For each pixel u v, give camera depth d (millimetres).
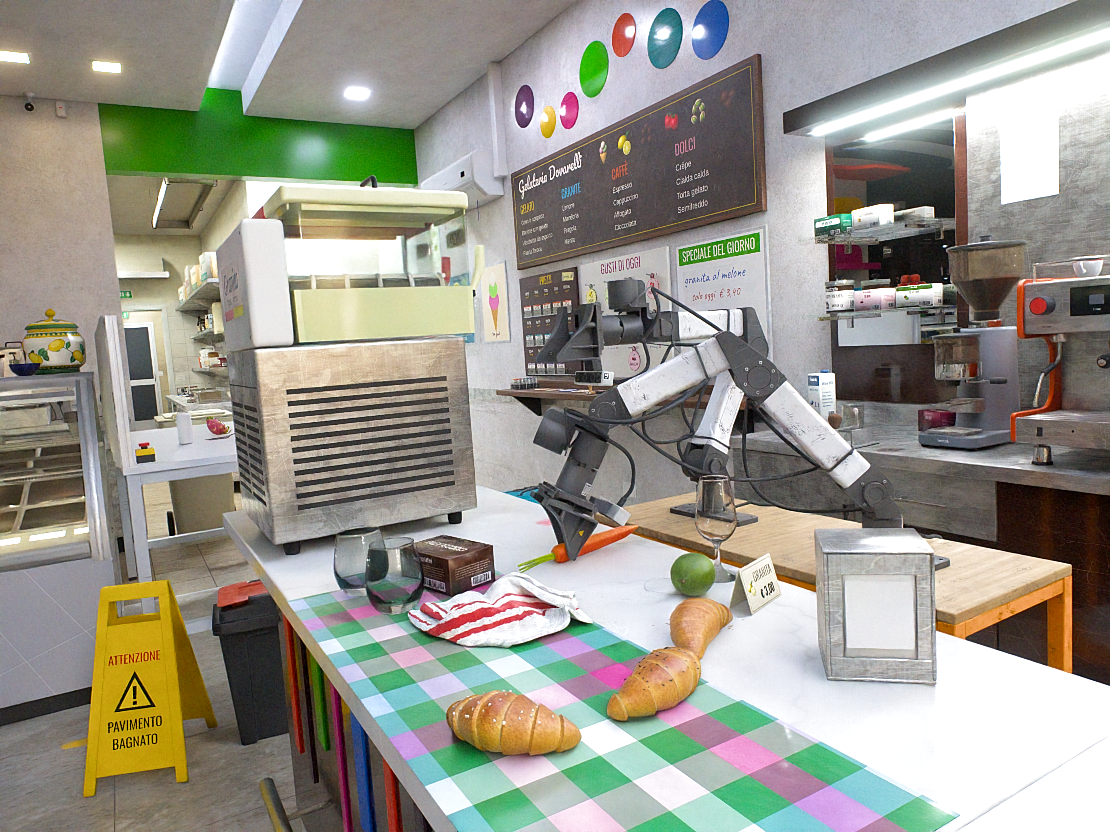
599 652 921
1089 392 2009
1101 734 678
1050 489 1893
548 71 4772
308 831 1922
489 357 5949
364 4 4307
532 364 5292
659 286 4003
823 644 835
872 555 788
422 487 1567
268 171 6228
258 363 1397
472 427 6377
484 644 956
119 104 5679
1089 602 1842
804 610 1016
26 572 2814
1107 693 748
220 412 5529
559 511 1265
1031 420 1930
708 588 1083
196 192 6907
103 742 2369
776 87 3223
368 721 826
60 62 4838
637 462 4378
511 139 5278
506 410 5785
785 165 3225
